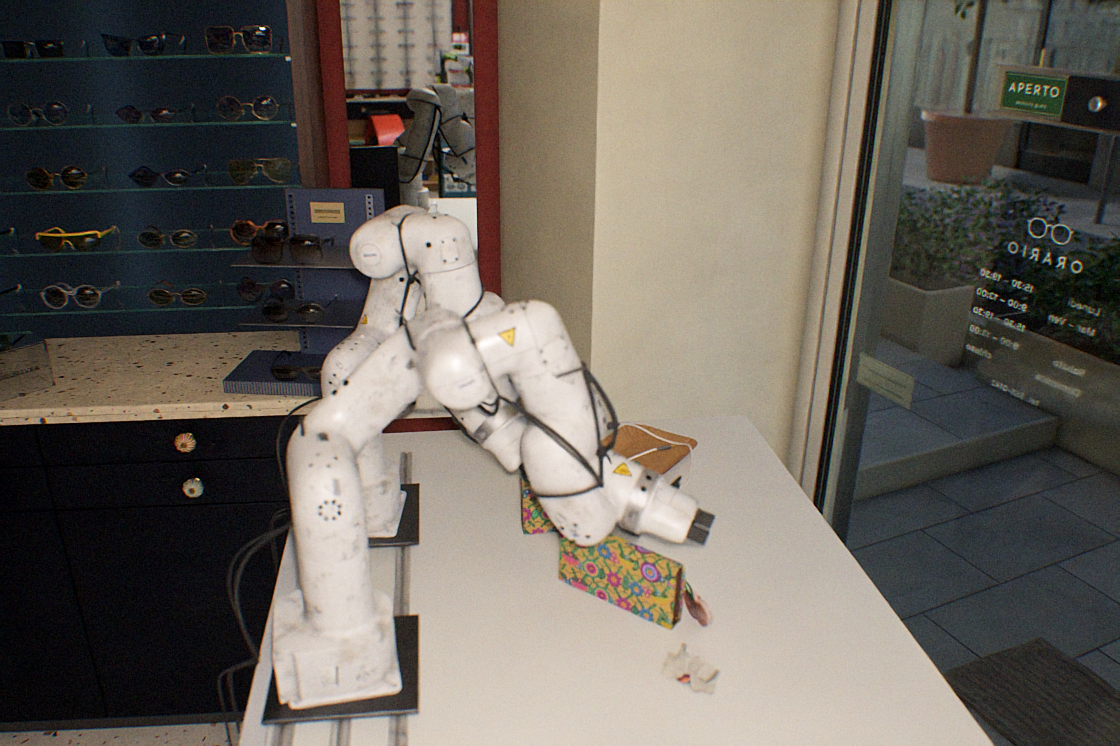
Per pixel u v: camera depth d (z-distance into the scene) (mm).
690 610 1226
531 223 2022
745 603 1259
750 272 1939
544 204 1940
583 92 1694
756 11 1718
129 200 2040
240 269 2132
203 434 1881
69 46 1899
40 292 2096
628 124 1691
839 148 1860
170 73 1946
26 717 2111
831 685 1106
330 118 2059
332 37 1992
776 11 1736
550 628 1206
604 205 1732
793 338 2059
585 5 1633
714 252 1880
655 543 1396
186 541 1974
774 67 1780
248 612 2064
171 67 1942
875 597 1271
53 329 2134
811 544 1396
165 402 1814
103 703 2120
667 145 1742
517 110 1995
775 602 1261
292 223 1871
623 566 1216
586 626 1210
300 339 1973
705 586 1295
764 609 1246
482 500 1510
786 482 1575
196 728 2221
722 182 1826
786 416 2139
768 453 1674
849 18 1772
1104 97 1326
